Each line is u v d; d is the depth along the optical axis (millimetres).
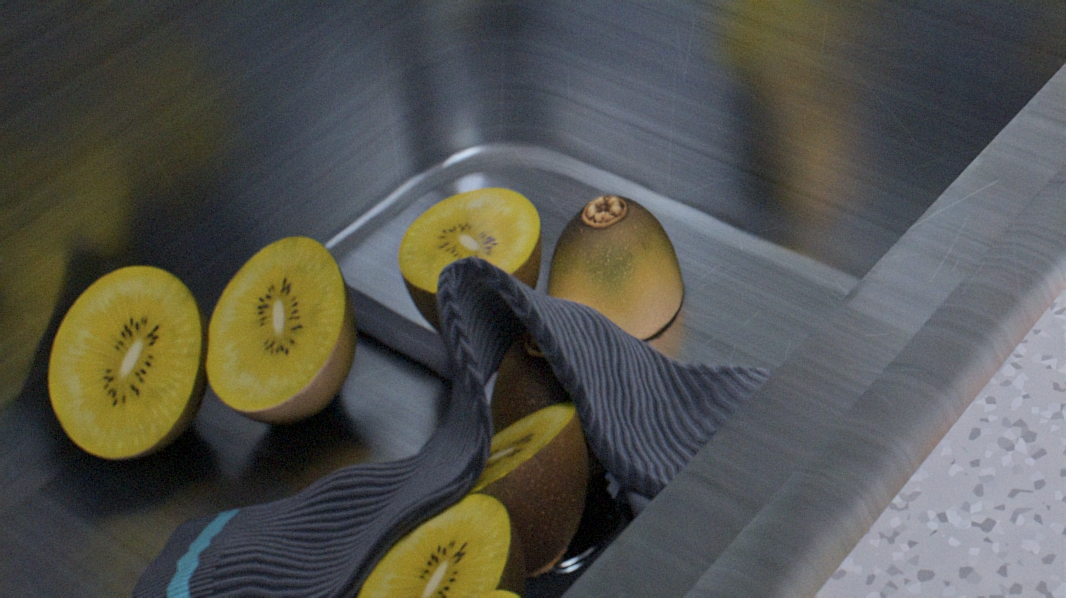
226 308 639
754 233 712
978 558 318
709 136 711
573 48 740
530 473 555
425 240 664
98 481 627
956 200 396
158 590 549
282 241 647
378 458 629
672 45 707
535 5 743
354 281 707
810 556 315
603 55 731
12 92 605
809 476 330
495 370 636
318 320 630
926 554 320
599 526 595
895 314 367
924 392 345
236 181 682
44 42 612
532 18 746
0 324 612
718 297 690
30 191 615
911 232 388
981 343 356
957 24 626
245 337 632
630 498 585
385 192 742
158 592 548
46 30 612
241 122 681
